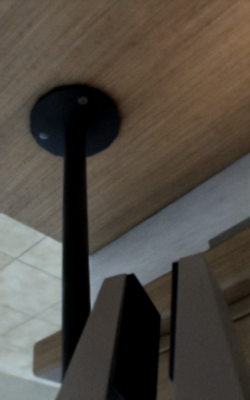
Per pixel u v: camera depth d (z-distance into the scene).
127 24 0.297
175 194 0.427
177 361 0.085
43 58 0.312
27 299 2.324
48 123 0.347
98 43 0.306
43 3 0.281
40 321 2.515
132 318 0.104
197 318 0.092
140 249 0.441
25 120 0.352
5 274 2.139
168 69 0.325
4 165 0.387
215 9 0.291
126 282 0.112
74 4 0.283
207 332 0.087
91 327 0.104
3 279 2.171
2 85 0.326
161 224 0.435
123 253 0.457
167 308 0.288
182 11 0.291
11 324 2.529
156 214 0.447
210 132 0.373
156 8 0.289
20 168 0.390
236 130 0.372
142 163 0.395
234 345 0.092
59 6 0.284
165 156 0.390
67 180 0.306
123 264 0.449
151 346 0.109
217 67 0.326
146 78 0.330
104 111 0.343
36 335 2.649
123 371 0.091
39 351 0.365
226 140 0.380
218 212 0.390
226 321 0.096
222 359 0.081
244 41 0.310
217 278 0.270
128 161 0.392
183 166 0.400
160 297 0.297
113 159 0.389
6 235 1.917
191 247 0.394
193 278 0.102
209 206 0.400
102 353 0.095
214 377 0.078
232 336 0.095
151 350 0.109
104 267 0.469
